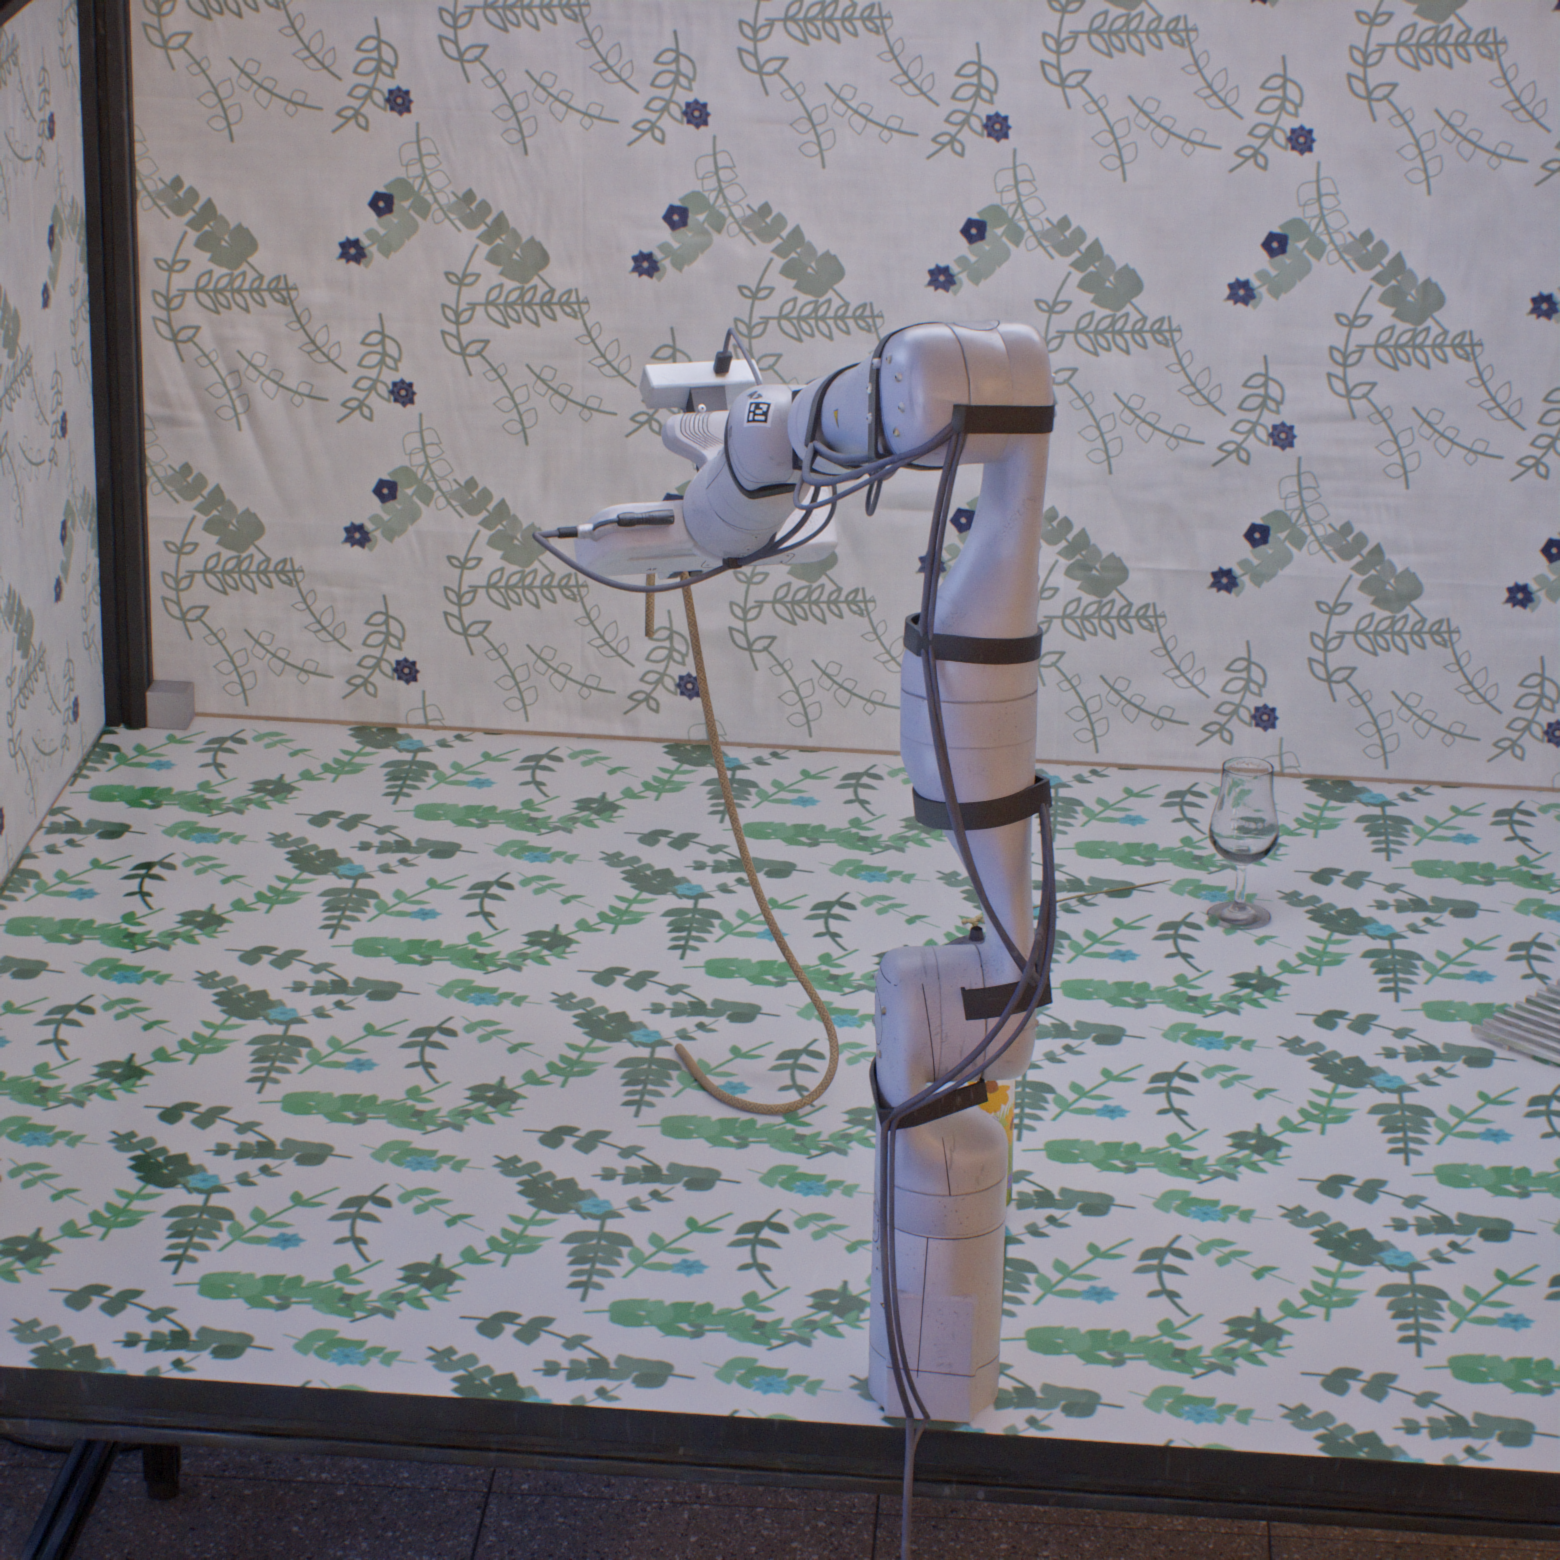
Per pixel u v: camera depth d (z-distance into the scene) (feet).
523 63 13.431
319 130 13.570
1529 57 13.122
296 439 13.939
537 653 14.119
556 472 13.893
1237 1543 15.120
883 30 13.285
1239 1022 12.367
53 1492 13.908
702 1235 11.171
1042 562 13.841
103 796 13.695
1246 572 13.787
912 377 9.620
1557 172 13.238
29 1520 15.111
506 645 14.120
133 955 12.636
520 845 13.408
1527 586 13.712
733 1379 10.520
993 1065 10.058
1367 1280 11.021
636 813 13.651
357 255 13.702
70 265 13.464
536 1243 11.116
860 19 13.280
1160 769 14.051
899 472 13.781
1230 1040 12.260
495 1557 14.953
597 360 13.747
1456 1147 11.693
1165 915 13.024
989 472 9.894
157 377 13.911
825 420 10.238
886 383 9.718
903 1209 10.195
